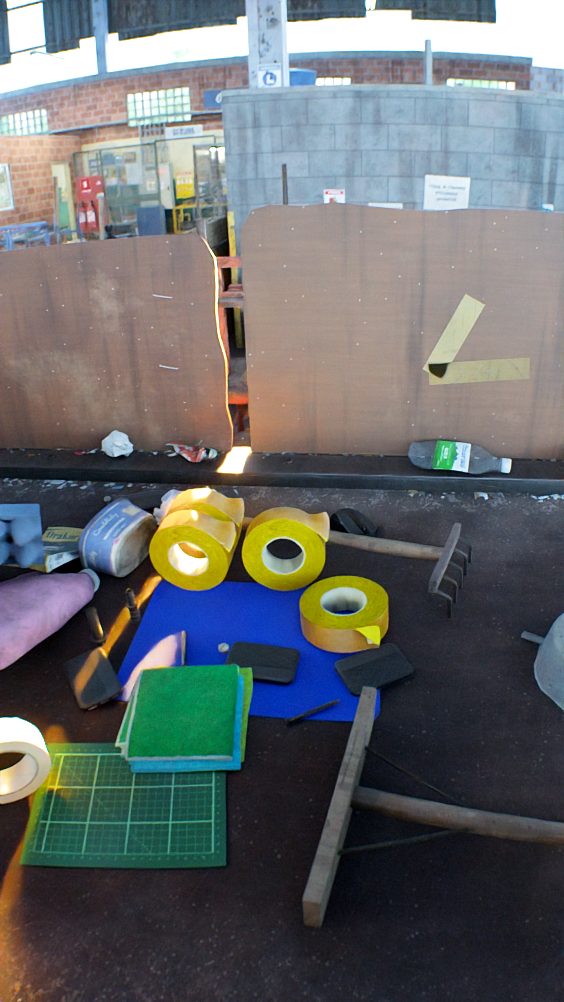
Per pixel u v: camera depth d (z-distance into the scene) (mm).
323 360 1261
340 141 4035
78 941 485
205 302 1232
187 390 1327
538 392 1232
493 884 530
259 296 1216
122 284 1233
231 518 990
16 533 827
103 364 1322
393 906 520
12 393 1381
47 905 517
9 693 784
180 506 989
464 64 11273
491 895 519
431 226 1111
